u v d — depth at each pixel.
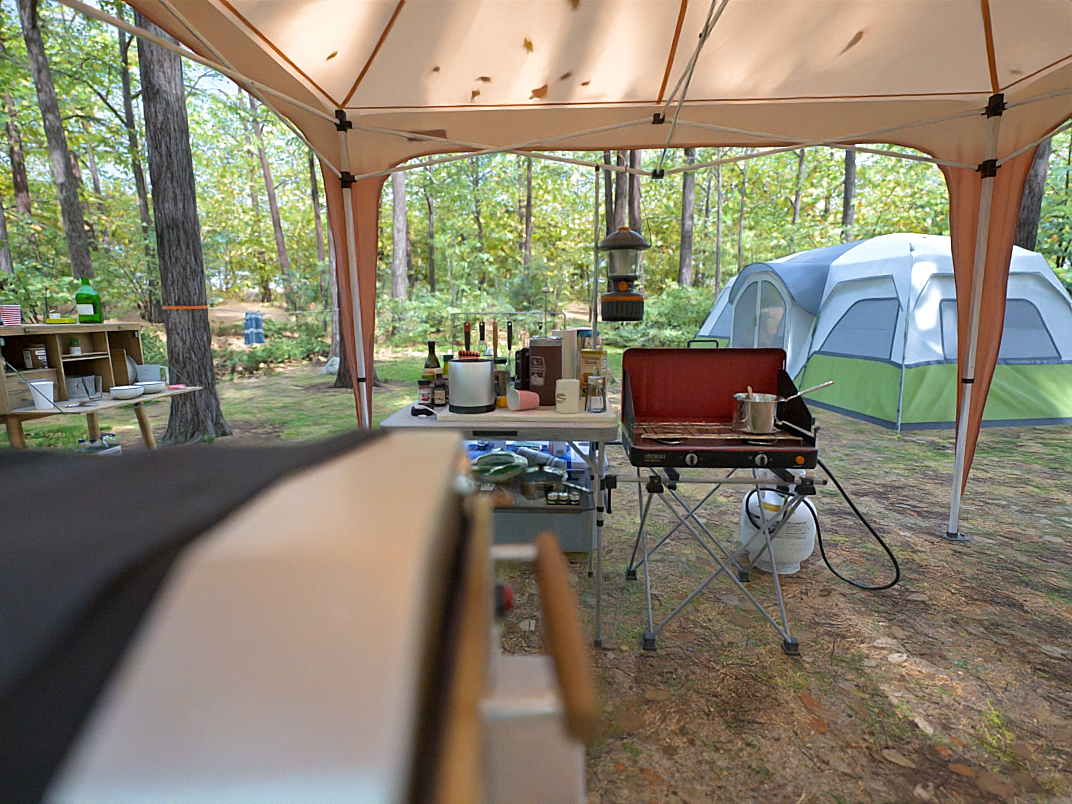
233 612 0.177
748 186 35.092
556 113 2.355
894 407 4.987
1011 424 5.036
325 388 7.779
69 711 0.159
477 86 2.194
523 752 0.515
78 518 0.245
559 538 2.431
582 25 1.888
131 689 0.157
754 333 7.623
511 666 0.640
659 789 1.236
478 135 2.384
